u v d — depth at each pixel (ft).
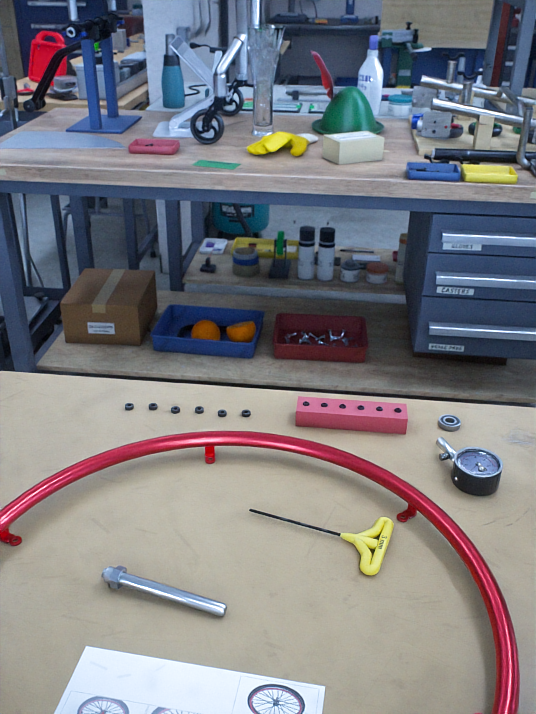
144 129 7.451
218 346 7.716
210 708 1.944
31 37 19.802
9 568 2.374
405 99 8.051
